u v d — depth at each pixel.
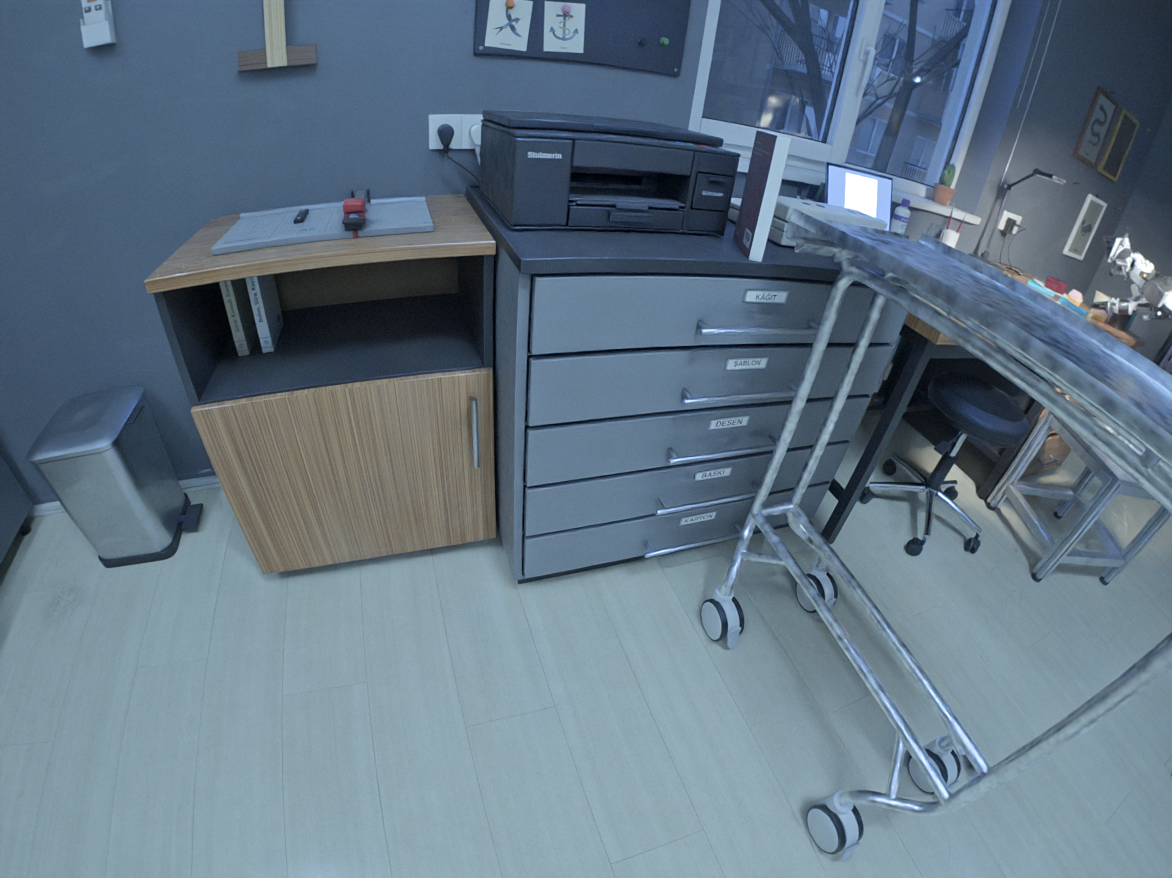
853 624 1.279
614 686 1.103
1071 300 1.571
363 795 0.857
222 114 0.851
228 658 1.020
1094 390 0.379
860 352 0.932
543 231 0.838
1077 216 1.869
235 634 1.069
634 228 0.883
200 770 0.822
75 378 1.058
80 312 0.969
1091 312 1.563
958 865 0.798
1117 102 1.440
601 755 0.980
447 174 1.125
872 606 0.982
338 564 1.270
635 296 0.811
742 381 1.008
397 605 1.201
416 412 1.008
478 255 0.921
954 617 1.314
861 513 1.629
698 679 1.132
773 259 0.870
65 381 1.049
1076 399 0.545
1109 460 1.211
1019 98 1.368
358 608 1.179
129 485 1.025
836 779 0.957
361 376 0.947
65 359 1.016
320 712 0.969
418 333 1.101
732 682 1.131
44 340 0.962
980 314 0.490
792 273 0.870
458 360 1.020
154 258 0.980
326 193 1.054
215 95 0.819
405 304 1.221
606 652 1.168
